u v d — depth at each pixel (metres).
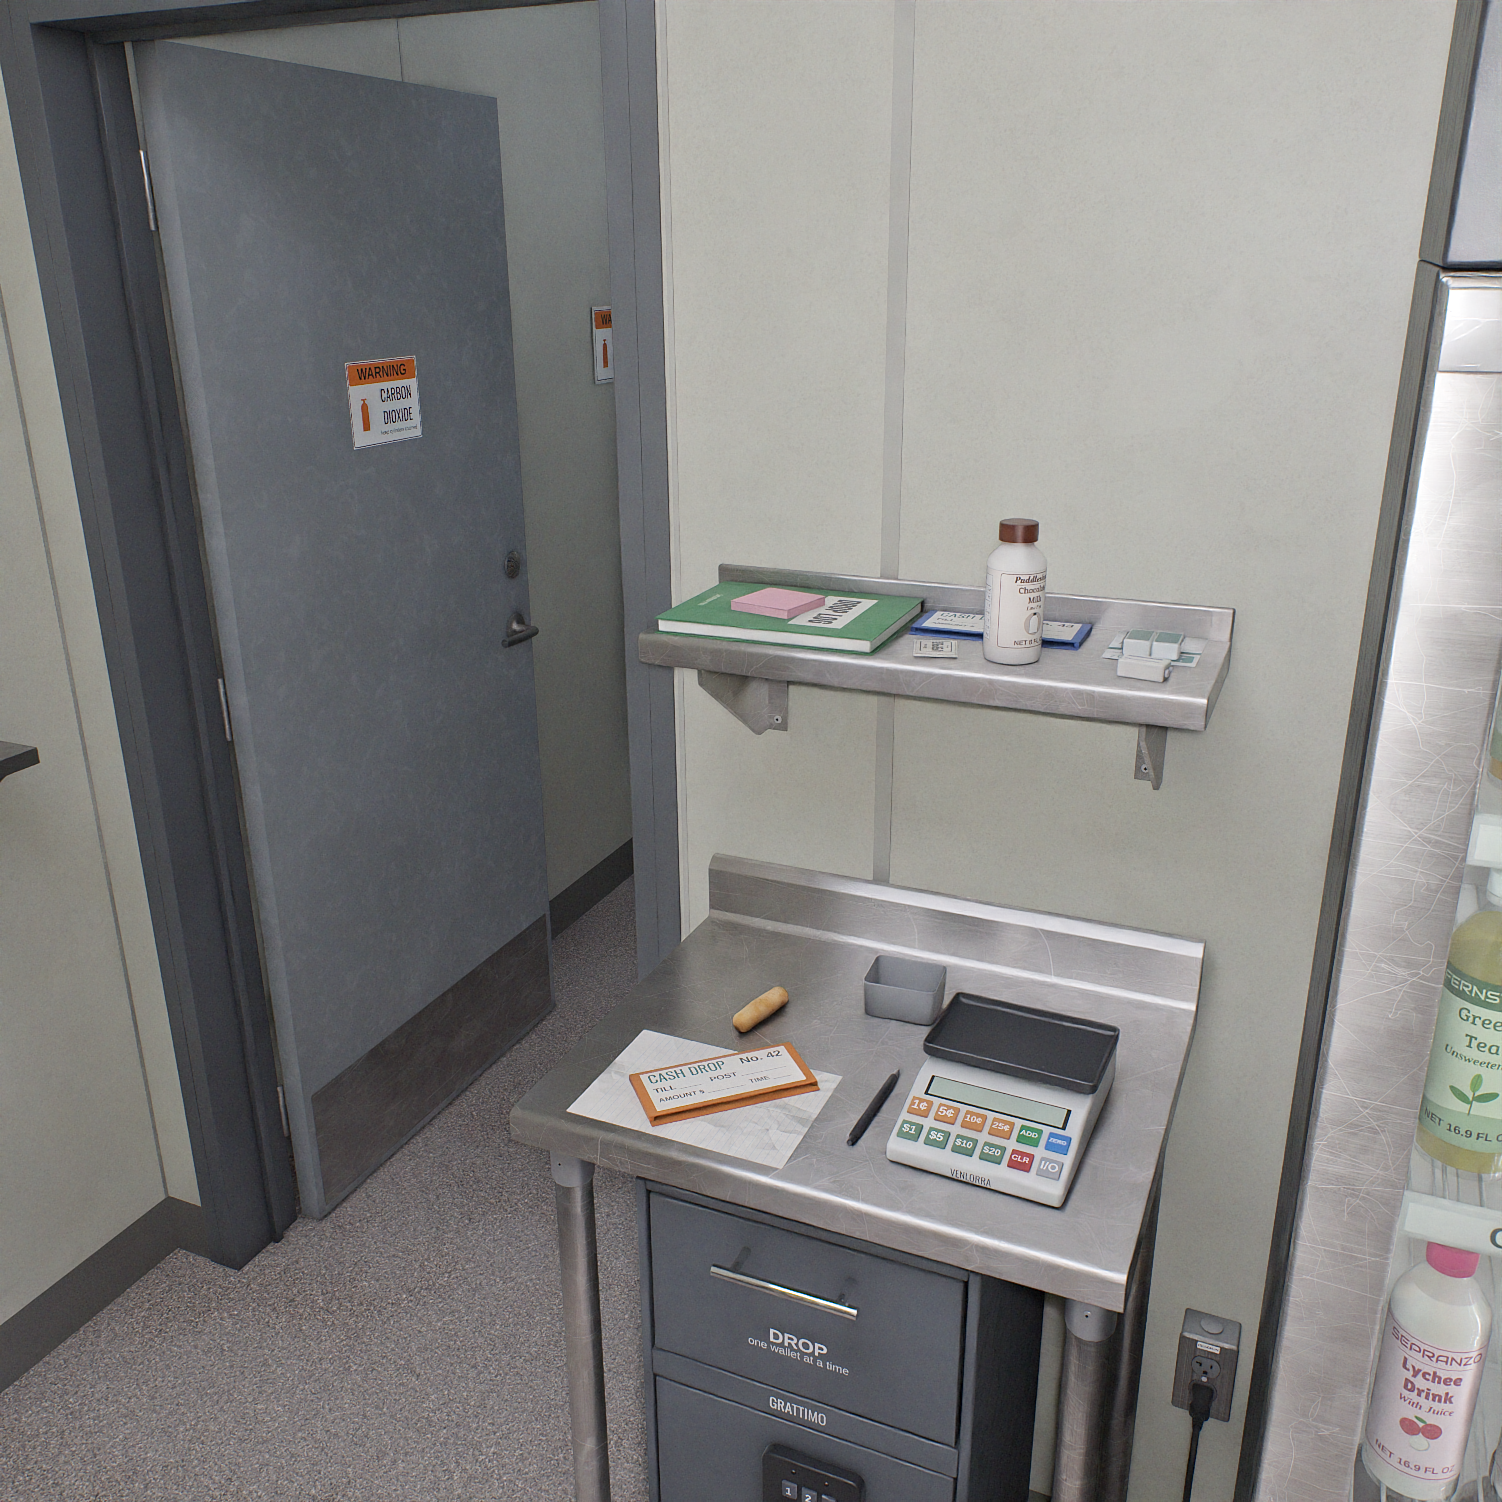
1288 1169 1.197
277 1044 2.774
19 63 1.857
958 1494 1.340
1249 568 1.423
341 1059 2.642
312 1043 2.557
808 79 1.447
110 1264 2.445
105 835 2.300
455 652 2.810
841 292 1.505
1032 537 1.331
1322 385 1.341
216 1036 2.397
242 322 2.169
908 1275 1.279
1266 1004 1.565
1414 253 1.275
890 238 1.463
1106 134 1.349
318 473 2.372
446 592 2.755
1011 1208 1.241
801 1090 1.414
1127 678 1.321
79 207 1.934
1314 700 1.438
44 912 2.218
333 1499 2.066
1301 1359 0.863
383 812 2.661
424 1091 2.913
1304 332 1.333
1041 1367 1.858
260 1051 2.505
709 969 1.660
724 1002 1.587
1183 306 1.369
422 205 2.532
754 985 1.623
